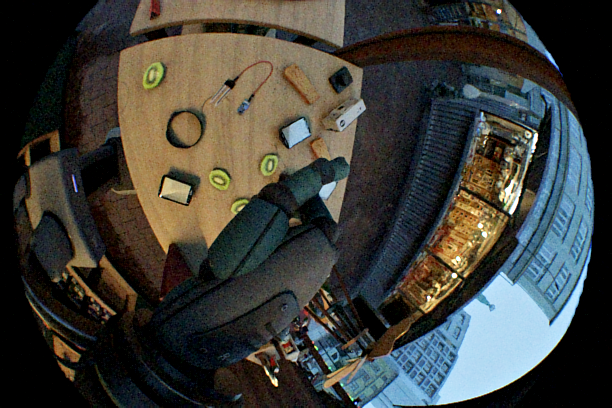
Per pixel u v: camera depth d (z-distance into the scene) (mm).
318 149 394
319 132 384
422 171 2581
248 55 212
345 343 292
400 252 3403
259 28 425
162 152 225
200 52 166
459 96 1253
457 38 81
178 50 140
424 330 1954
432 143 2242
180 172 264
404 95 1562
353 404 722
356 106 327
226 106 251
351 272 3477
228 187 339
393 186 2479
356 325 4357
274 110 302
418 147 2368
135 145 185
